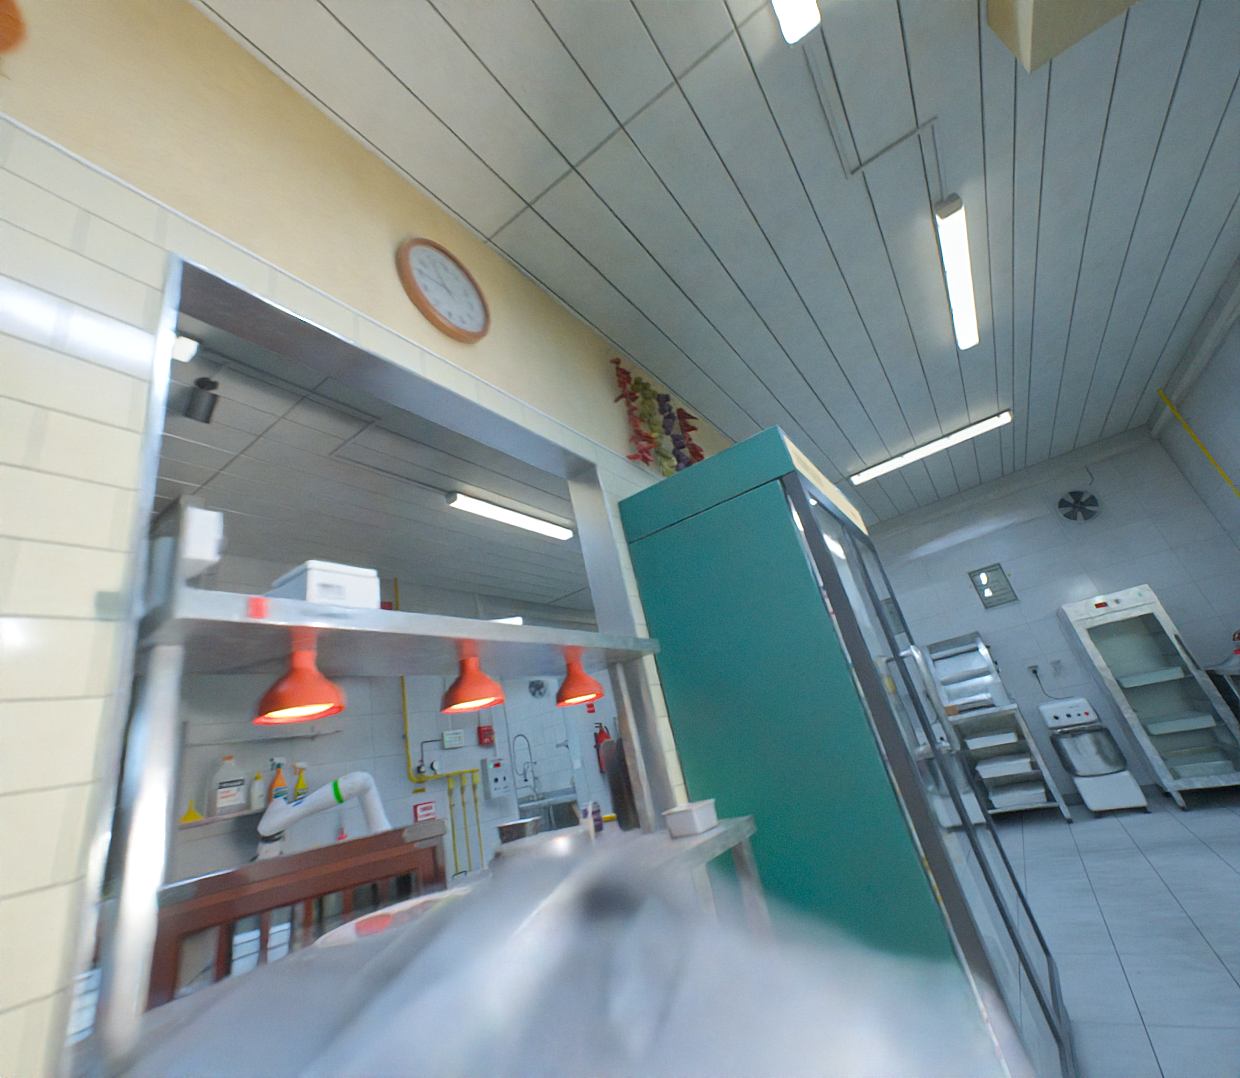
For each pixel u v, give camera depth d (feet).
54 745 2.243
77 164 3.242
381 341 4.723
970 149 7.164
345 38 4.862
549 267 7.484
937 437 15.039
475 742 16.267
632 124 6.008
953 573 19.227
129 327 3.102
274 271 4.083
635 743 5.613
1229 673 12.843
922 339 10.761
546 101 5.630
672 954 0.289
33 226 2.927
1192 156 8.081
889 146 6.882
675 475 6.613
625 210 6.938
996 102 6.668
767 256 8.084
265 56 4.878
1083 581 17.286
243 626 2.757
